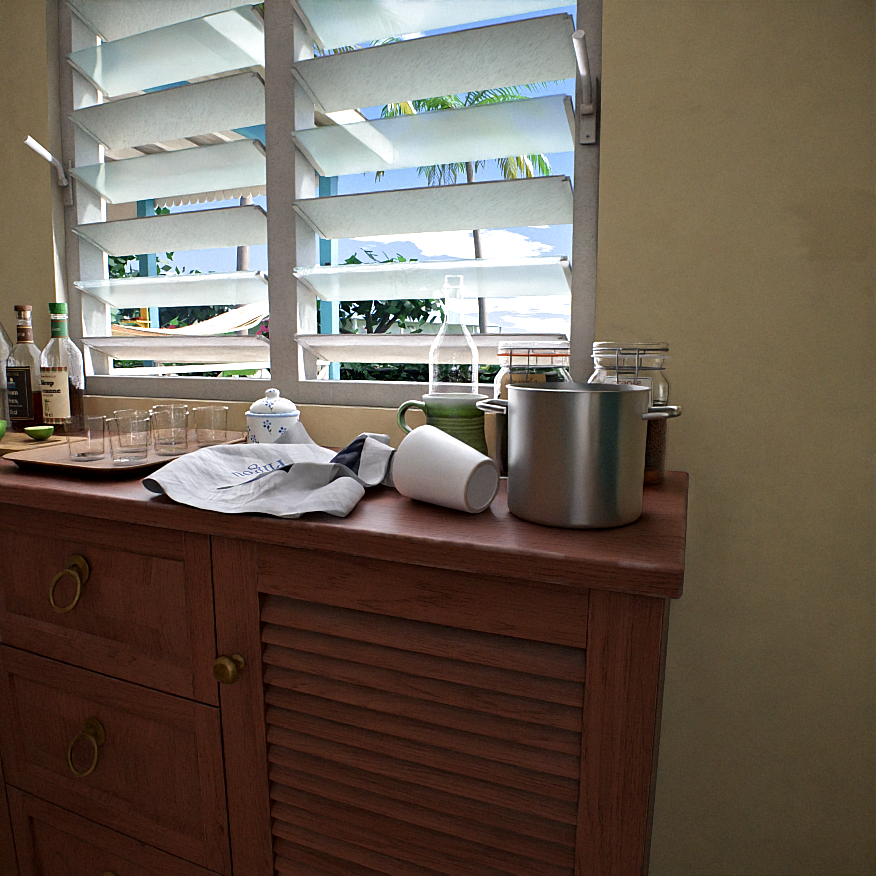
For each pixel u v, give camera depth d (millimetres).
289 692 750
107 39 1431
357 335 1162
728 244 916
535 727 638
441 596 648
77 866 944
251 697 760
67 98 1389
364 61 1114
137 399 1375
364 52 1094
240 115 1299
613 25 934
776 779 981
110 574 827
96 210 1464
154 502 753
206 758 803
